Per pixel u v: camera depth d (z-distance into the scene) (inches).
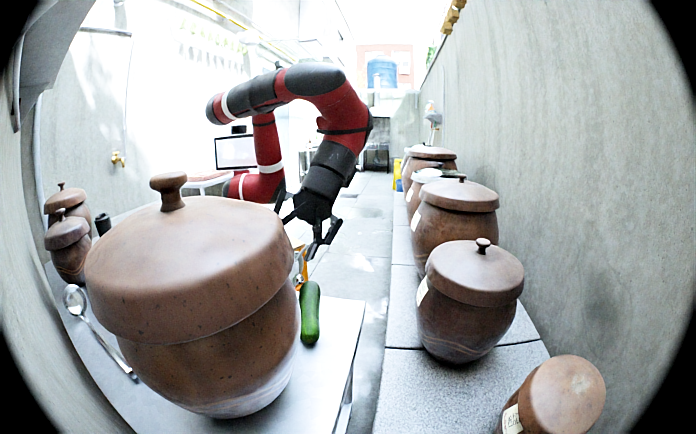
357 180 200.63
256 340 6.37
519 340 23.08
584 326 14.68
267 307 7.27
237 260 5.82
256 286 6.08
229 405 5.41
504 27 34.39
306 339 13.28
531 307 29.24
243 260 5.96
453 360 20.12
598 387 4.75
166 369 4.35
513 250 40.17
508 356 21.07
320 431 7.71
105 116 37.37
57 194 13.84
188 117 72.71
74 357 7.61
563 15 14.33
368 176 221.16
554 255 25.58
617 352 6.93
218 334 5.51
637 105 7.08
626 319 7.63
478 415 14.34
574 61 16.47
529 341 22.52
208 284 4.93
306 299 16.29
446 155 64.48
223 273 5.32
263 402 6.87
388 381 21.36
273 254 7.13
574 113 19.79
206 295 4.84
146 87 50.10
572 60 16.84
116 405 4.59
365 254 73.84
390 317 32.53
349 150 17.34
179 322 4.24
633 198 9.83
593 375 6.10
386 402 18.52
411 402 18.12
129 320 3.58
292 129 169.53
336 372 11.73
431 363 23.20
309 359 12.69
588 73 14.35
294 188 171.21
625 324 7.50
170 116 63.75
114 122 41.20
